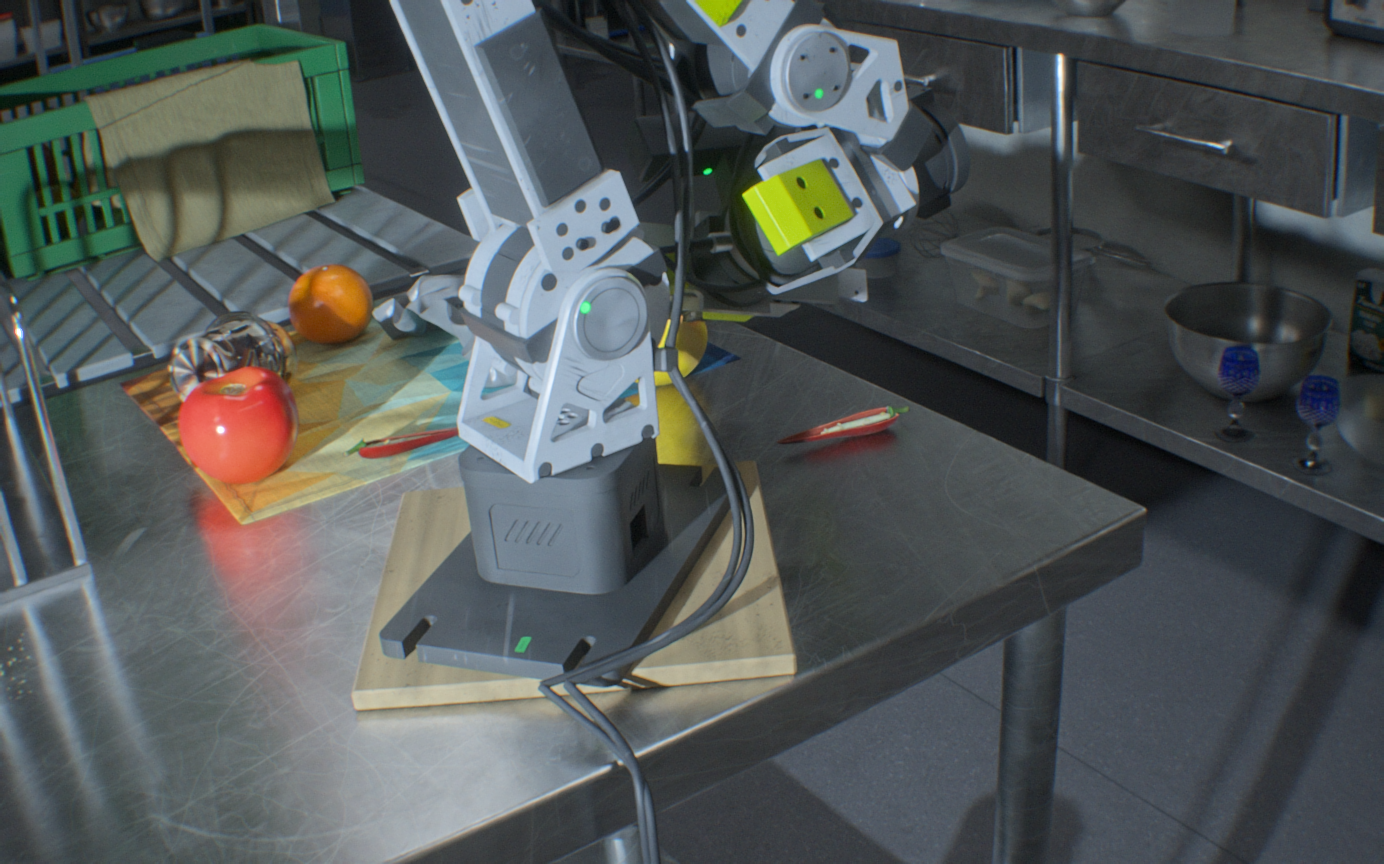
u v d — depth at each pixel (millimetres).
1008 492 845
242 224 1491
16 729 689
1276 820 1820
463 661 700
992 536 801
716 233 825
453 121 689
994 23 2332
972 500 840
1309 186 1911
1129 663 2196
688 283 854
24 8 9019
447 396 1038
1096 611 2339
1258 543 2480
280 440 908
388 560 804
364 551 840
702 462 913
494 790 632
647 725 669
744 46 711
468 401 755
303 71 1498
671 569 754
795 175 755
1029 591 774
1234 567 2417
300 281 1134
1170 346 2628
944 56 2464
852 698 718
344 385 1072
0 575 824
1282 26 2197
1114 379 2513
